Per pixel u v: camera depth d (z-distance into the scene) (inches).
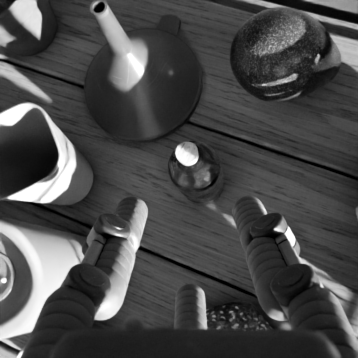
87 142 16.15
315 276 5.20
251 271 6.22
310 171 14.59
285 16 11.87
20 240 9.78
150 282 14.66
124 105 14.67
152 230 15.03
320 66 12.32
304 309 4.79
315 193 14.41
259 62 11.94
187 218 14.92
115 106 14.84
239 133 15.29
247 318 12.99
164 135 15.50
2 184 13.07
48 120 12.17
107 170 15.78
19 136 13.76
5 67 17.45
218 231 14.66
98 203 15.57
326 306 4.72
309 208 14.33
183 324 7.89
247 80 12.48
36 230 10.88
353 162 14.42
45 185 12.29
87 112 16.42
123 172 15.67
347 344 4.21
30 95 16.98
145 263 14.83
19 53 17.10
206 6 16.57
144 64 13.87
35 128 13.72
